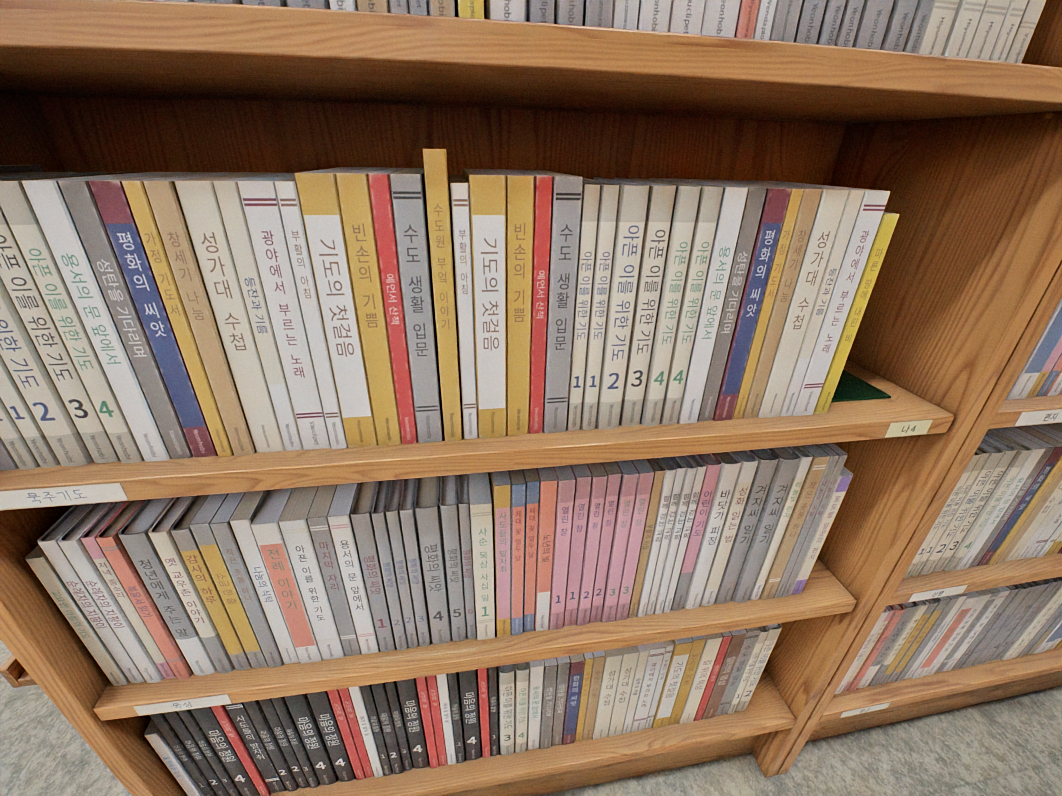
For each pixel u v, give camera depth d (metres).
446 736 0.611
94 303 0.300
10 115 0.398
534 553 0.478
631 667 0.605
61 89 0.380
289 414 0.361
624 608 0.543
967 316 0.439
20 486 0.329
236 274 0.309
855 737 0.855
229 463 0.359
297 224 0.298
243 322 0.323
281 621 0.464
